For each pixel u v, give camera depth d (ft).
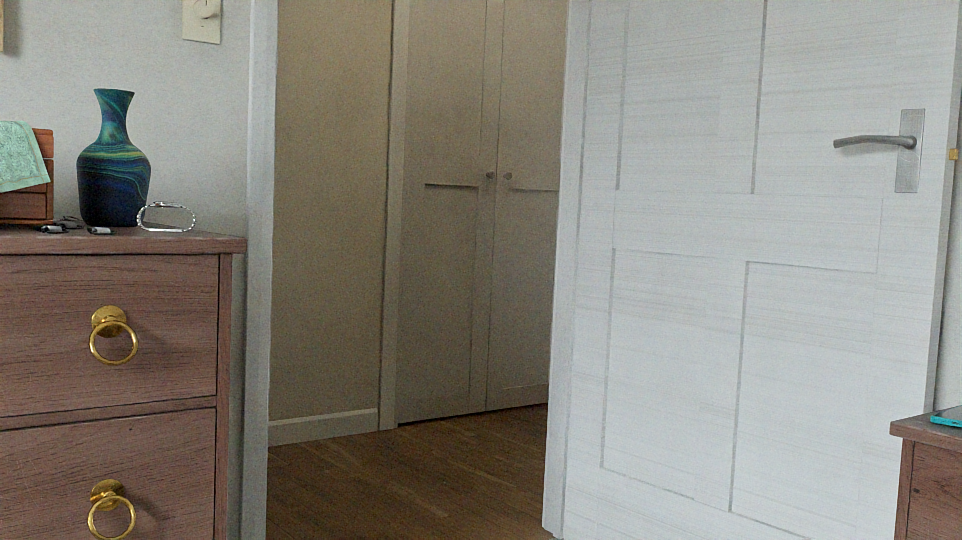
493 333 11.904
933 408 5.527
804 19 5.752
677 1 6.510
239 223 5.473
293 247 9.991
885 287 5.340
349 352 10.561
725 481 6.226
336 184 10.247
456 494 8.674
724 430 6.224
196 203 5.298
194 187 5.282
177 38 5.140
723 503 6.242
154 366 3.744
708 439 6.327
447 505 8.354
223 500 3.996
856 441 5.543
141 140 5.070
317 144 10.053
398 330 10.901
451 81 11.138
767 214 5.934
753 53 5.991
